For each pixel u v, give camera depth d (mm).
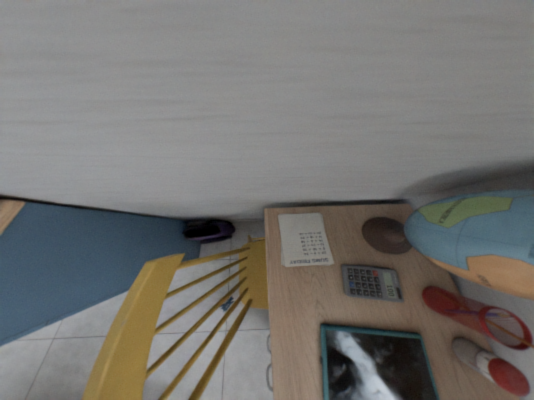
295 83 83
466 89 90
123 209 473
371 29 61
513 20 60
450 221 185
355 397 247
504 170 234
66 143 129
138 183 236
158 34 60
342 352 273
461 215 179
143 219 570
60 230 340
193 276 955
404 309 312
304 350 282
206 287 927
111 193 287
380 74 79
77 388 726
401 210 419
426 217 216
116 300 895
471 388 259
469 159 189
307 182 260
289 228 388
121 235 481
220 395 715
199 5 53
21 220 287
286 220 398
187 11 54
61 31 58
